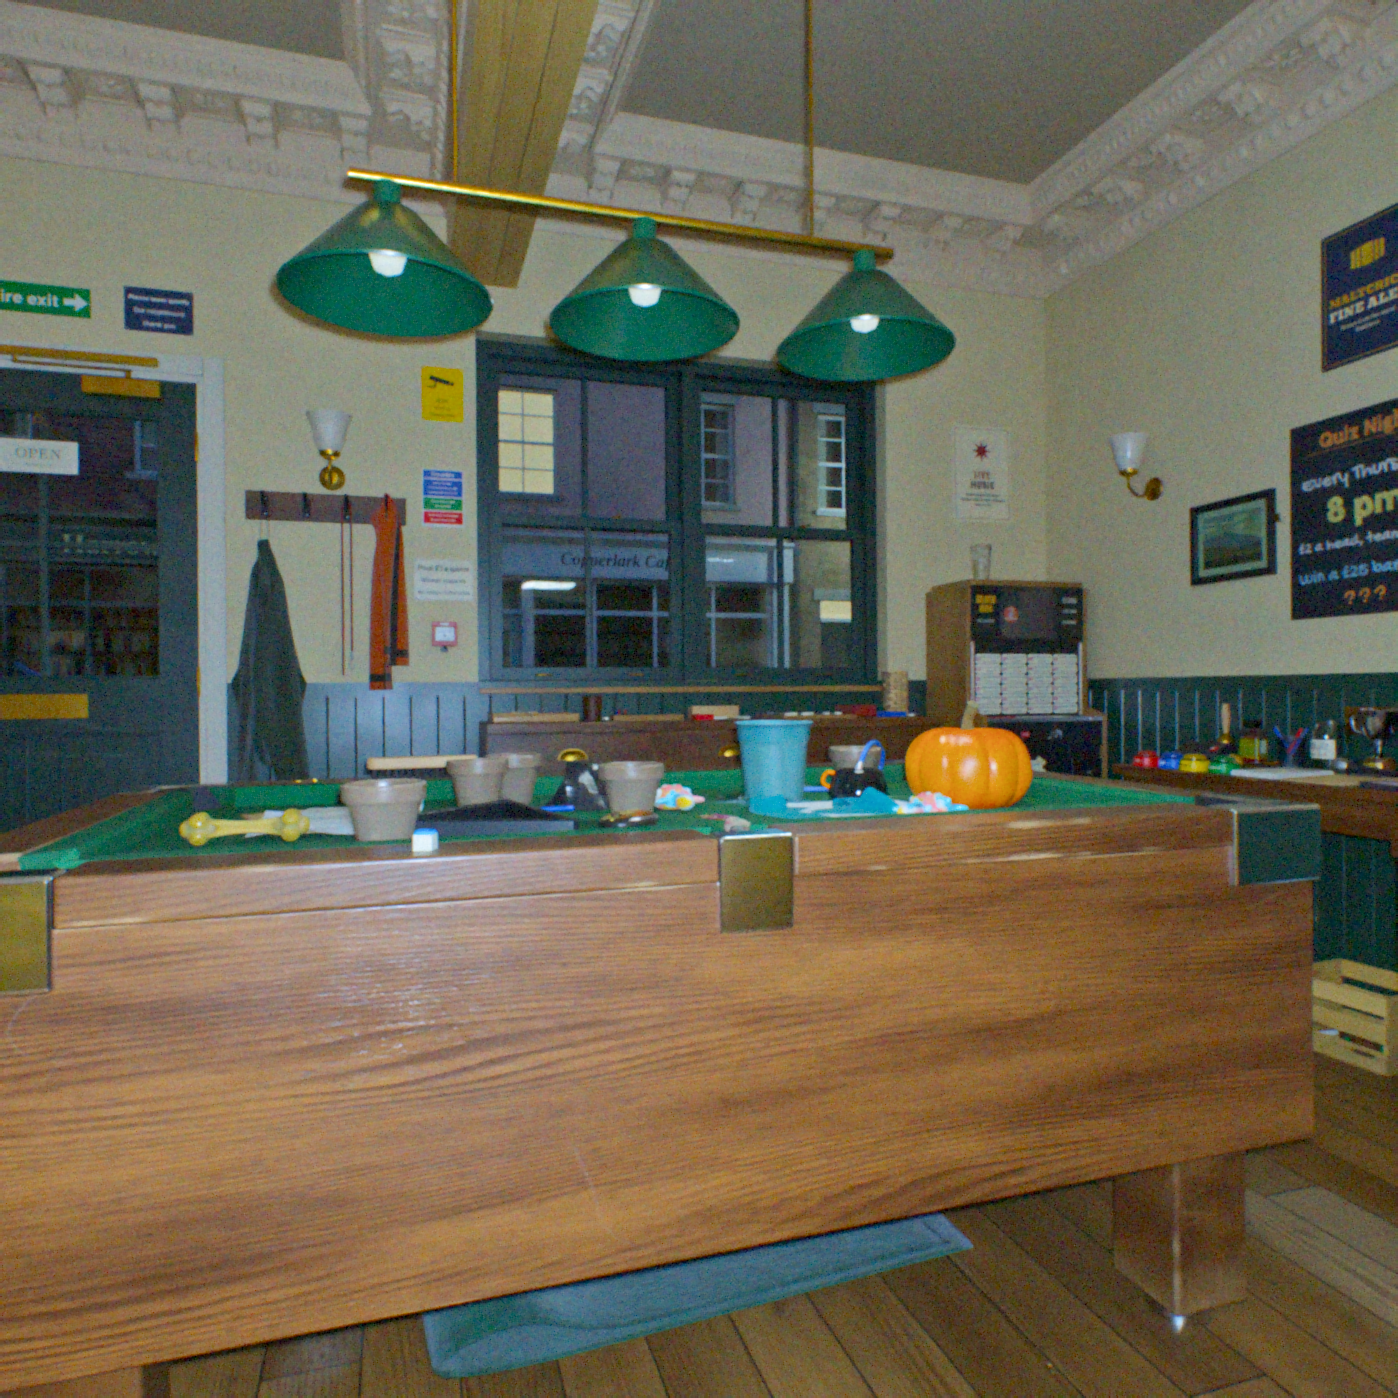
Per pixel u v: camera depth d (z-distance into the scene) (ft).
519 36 7.221
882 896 4.138
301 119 10.542
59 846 3.827
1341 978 9.213
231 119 10.550
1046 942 4.393
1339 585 9.614
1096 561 13.049
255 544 10.846
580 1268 3.738
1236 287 10.839
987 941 4.298
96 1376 3.351
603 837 3.947
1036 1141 4.377
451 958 3.589
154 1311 3.289
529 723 10.609
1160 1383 4.509
